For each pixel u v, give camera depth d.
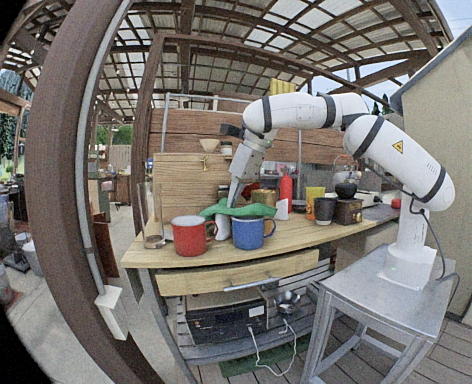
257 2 1.748
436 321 0.172
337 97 0.375
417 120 0.914
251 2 1.750
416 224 0.332
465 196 0.635
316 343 0.378
